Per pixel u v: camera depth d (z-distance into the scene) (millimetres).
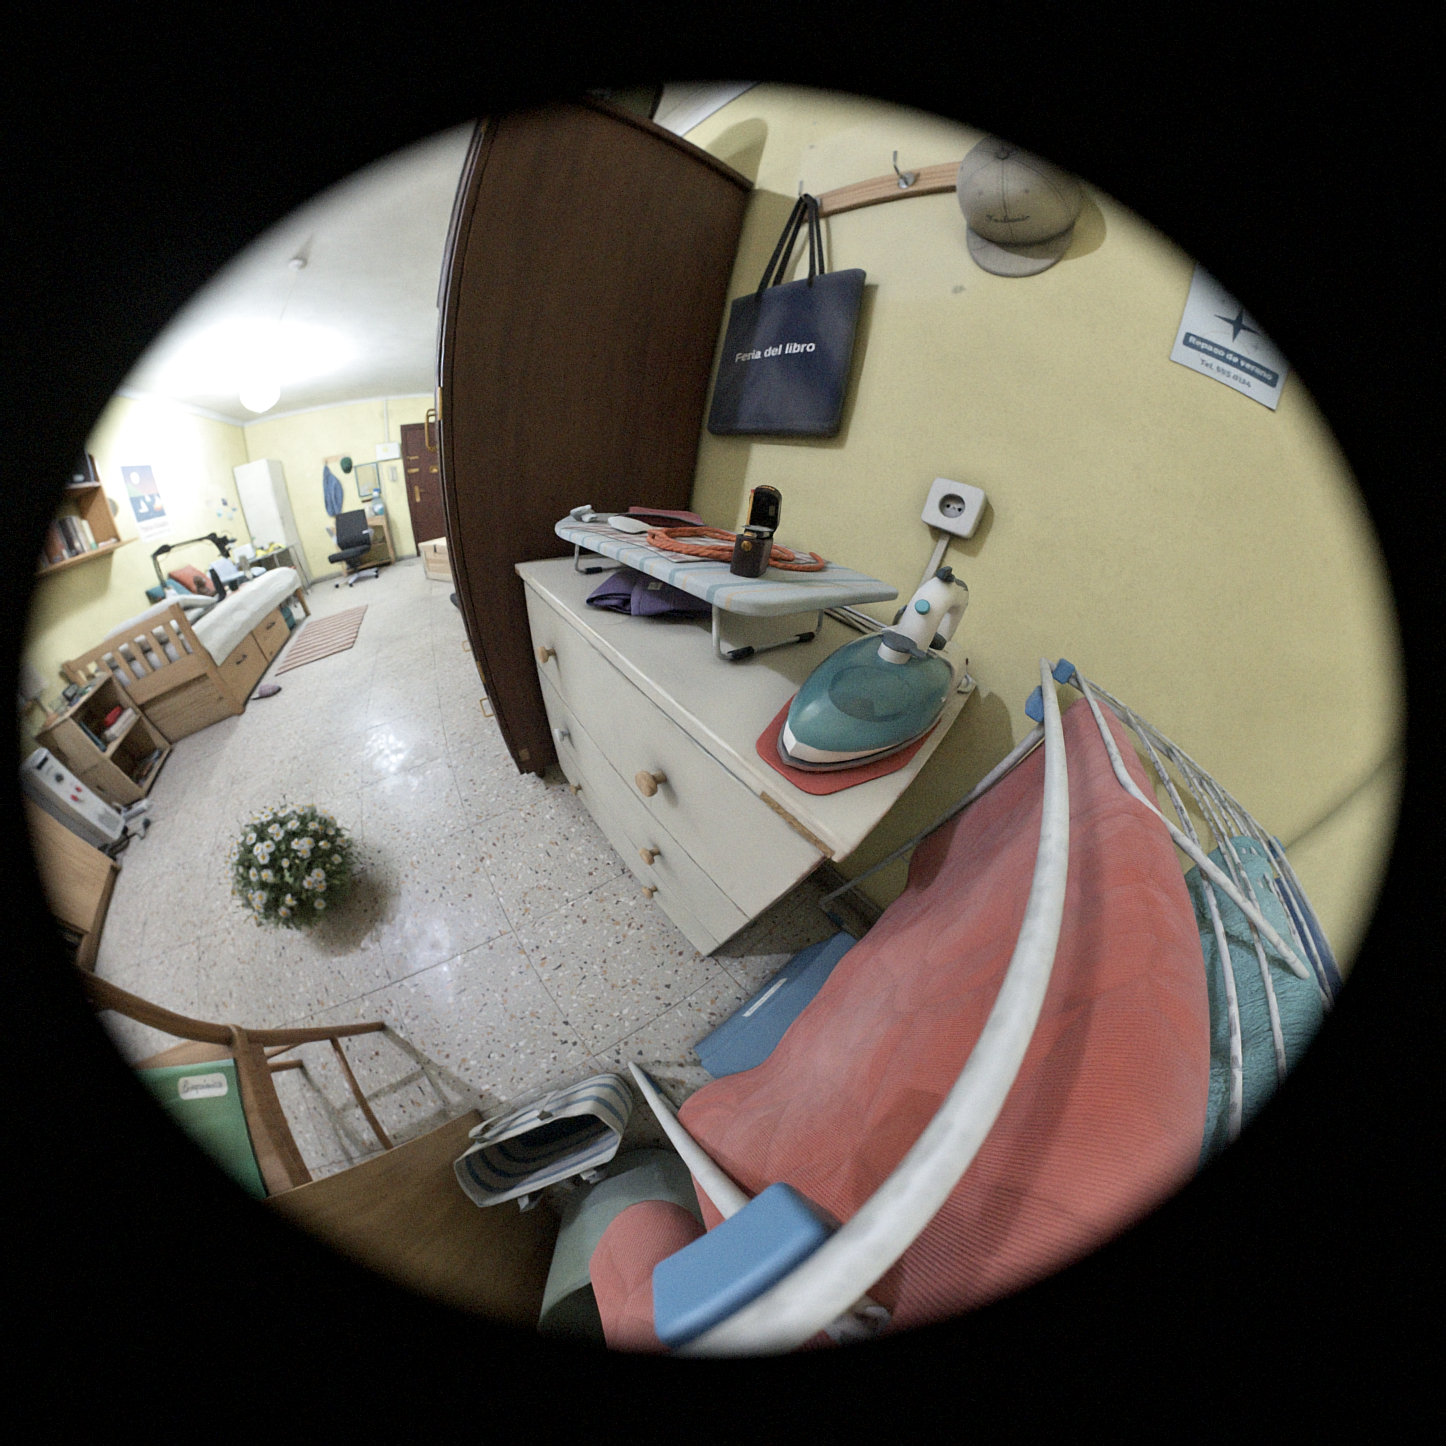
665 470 660
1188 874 131
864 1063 115
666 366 461
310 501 1994
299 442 1422
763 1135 94
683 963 699
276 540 1739
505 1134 194
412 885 680
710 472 685
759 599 212
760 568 254
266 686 1020
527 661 770
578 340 335
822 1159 60
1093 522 231
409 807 869
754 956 734
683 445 635
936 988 133
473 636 635
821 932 802
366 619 1887
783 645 398
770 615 222
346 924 513
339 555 2215
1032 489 273
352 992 388
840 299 244
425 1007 445
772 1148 80
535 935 682
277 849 393
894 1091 80
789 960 731
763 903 325
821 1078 131
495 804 970
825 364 342
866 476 446
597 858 902
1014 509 306
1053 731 156
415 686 1358
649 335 387
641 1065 475
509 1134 193
